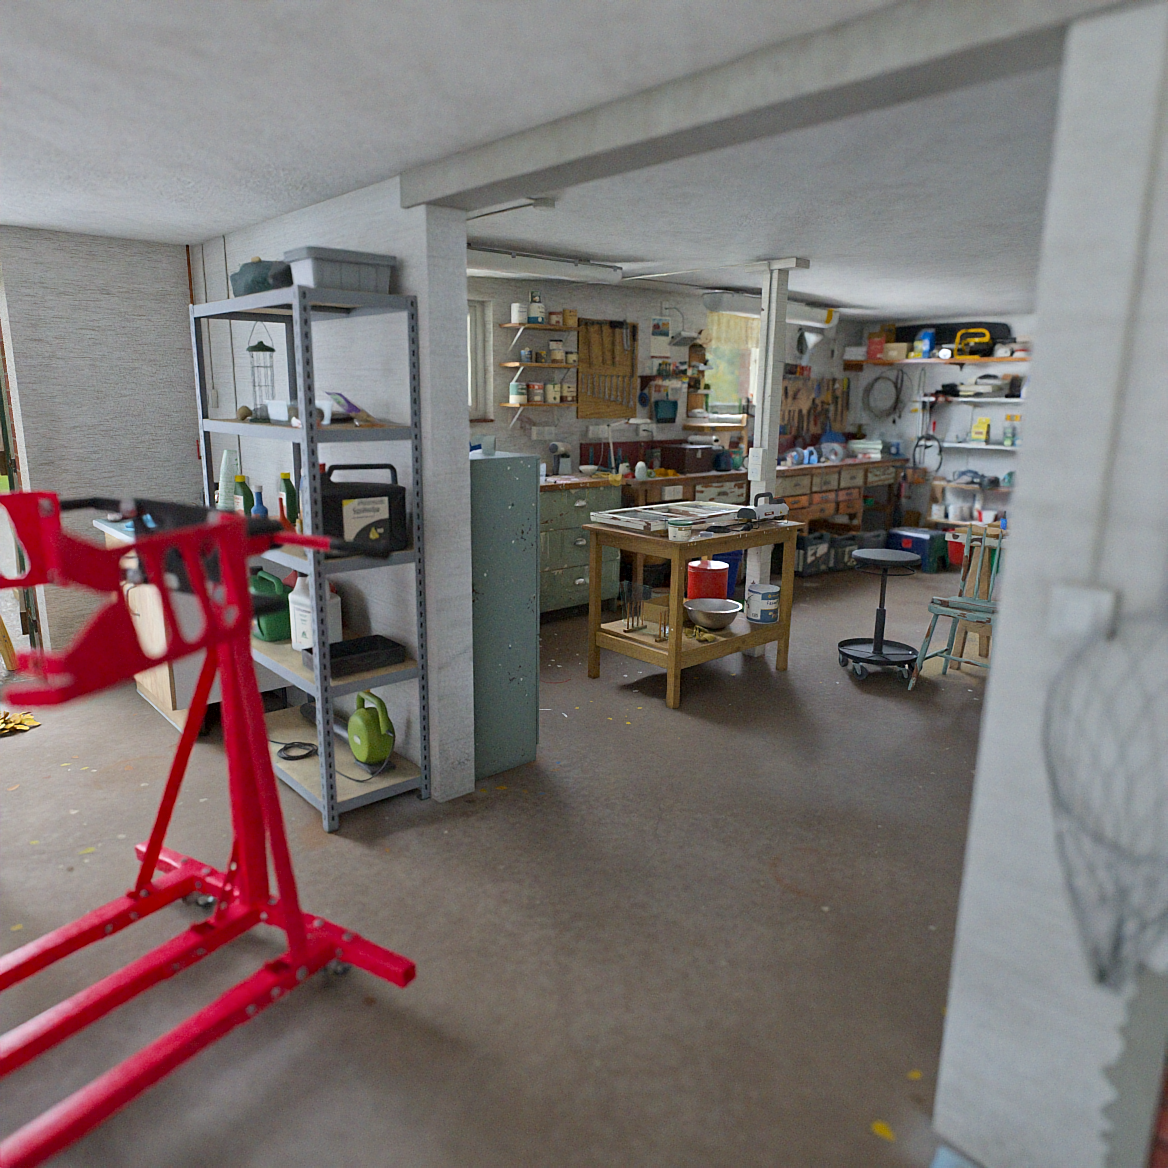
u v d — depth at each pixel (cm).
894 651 464.3
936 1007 209.9
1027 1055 157.9
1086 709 142.1
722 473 627.7
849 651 463.2
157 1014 204.0
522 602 327.3
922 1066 191.4
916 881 263.9
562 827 293.5
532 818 299.4
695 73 180.8
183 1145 169.1
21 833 284.9
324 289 254.7
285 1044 195.3
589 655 443.7
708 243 392.1
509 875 264.2
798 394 760.5
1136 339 129.7
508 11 153.1
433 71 182.7
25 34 166.1
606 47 168.6
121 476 416.6
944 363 736.7
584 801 312.3
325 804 285.8
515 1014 205.6
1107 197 130.0
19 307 377.9
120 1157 166.3
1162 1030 140.1
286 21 158.6
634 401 632.9
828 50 158.0
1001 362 729.9
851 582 678.4
